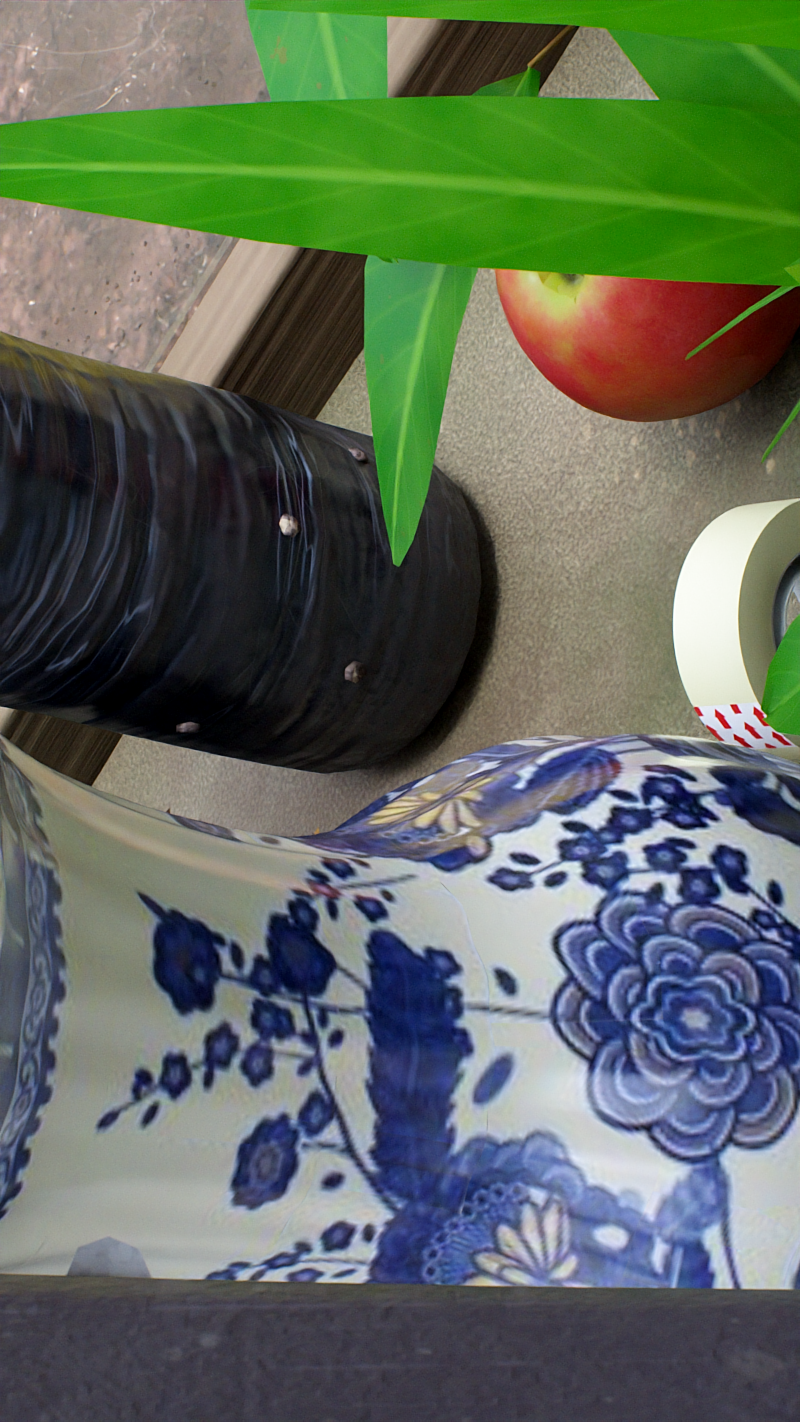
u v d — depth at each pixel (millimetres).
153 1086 592
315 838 663
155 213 577
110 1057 585
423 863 659
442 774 700
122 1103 587
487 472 942
